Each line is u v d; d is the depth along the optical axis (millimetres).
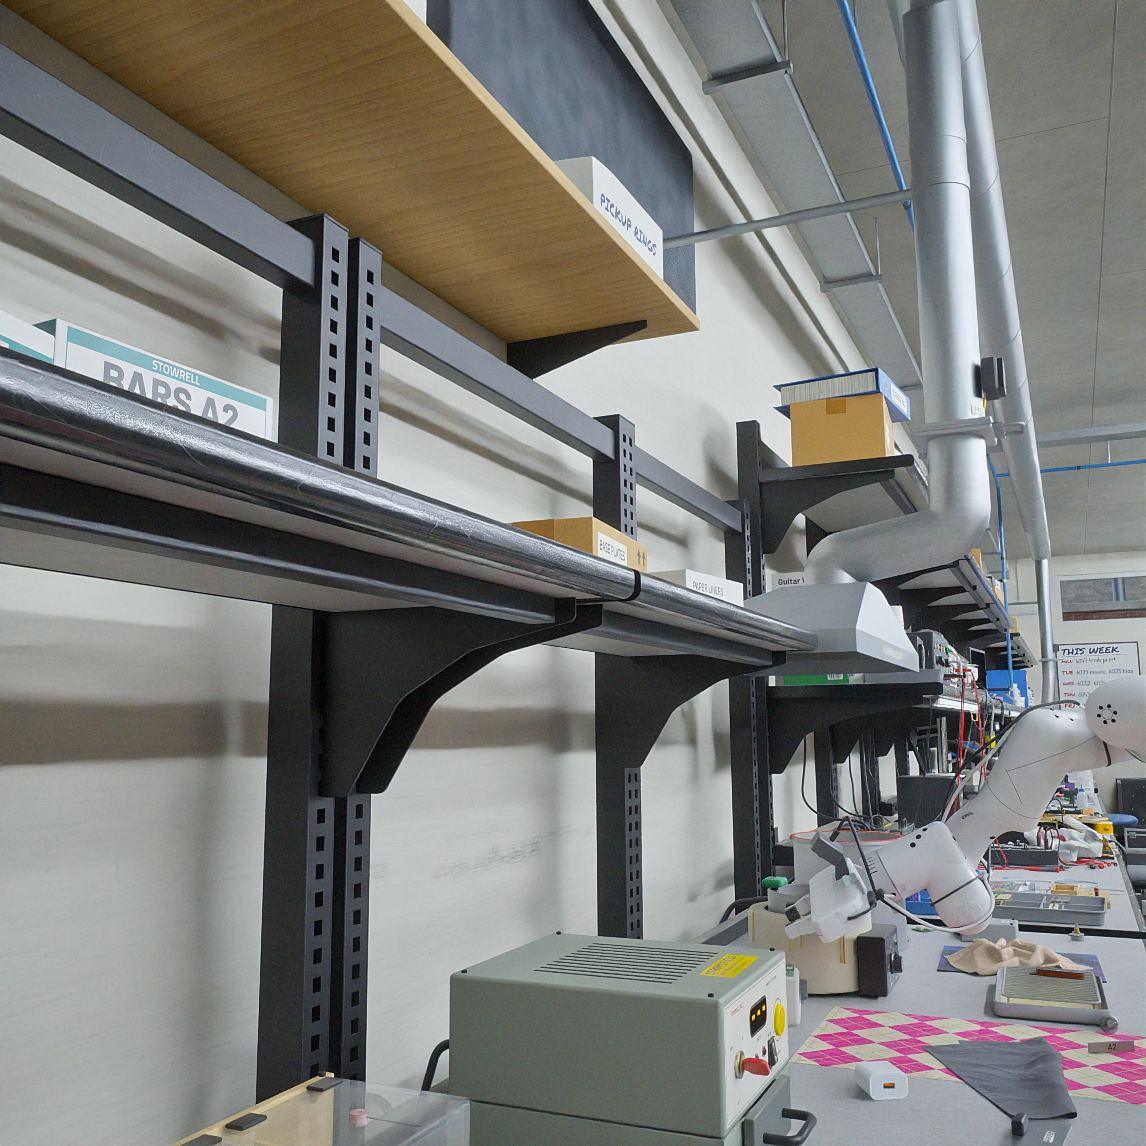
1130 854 9864
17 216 920
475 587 810
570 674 1873
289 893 996
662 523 2360
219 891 1080
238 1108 1084
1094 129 3142
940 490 1900
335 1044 1024
